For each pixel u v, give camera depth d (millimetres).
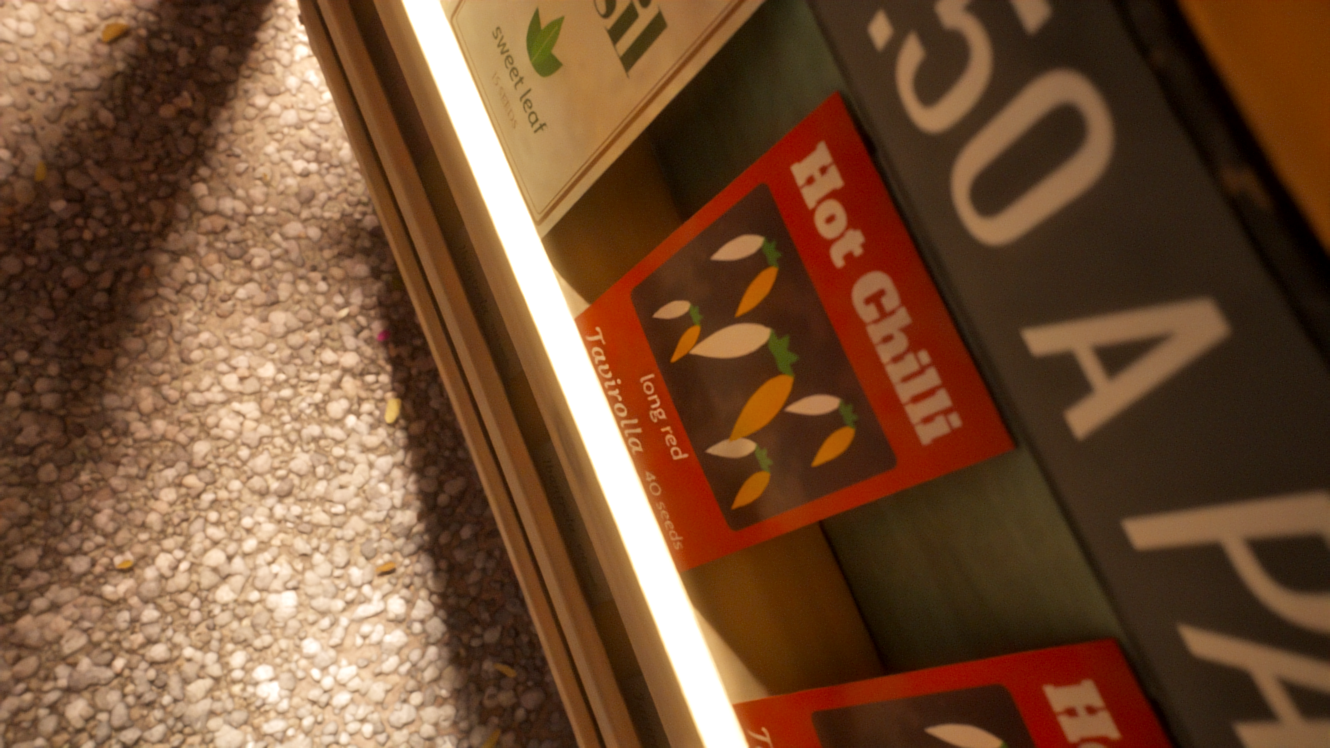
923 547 222
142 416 885
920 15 139
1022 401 147
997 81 129
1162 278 115
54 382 877
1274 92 79
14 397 866
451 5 283
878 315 189
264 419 910
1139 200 114
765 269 208
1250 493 114
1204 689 133
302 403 919
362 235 982
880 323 189
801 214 199
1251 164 101
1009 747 186
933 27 137
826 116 190
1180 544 127
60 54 965
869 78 156
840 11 157
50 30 973
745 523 229
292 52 1022
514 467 407
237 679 842
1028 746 183
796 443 211
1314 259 99
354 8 494
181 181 954
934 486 207
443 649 883
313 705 851
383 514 904
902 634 249
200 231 943
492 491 589
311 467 906
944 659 232
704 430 233
